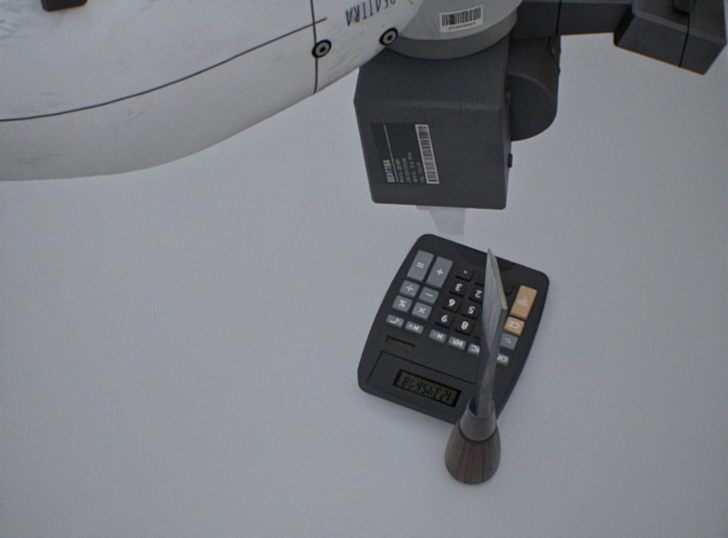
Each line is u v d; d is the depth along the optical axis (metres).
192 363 0.941
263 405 0.922
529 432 0.907
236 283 0.976
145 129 0.335
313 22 0.338
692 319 0.952
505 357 0.915
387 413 0.917
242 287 0.974
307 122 1.056
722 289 0.965
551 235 0.993
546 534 0.866
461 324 0.931
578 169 1.026
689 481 0.883
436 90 0.475
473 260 0.968
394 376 0.908
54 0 0.299
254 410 0.920
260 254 0.990
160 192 1.022
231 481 0.892
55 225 1.008
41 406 0.924
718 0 0.477
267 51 0.336
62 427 0.915
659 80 1.075
